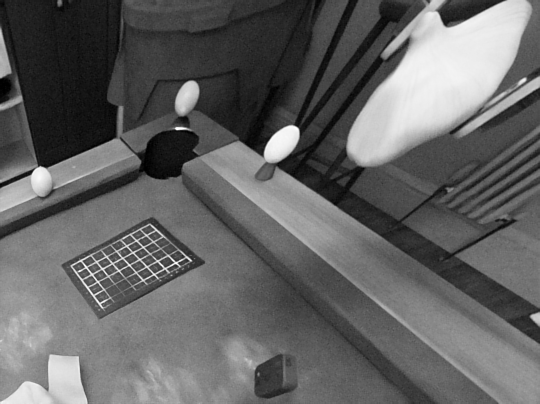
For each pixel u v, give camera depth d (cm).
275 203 36.8
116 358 36.0
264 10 63.6
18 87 148.4
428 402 24.8
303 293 33.3
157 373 33.9
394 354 25.8
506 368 23.4
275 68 81.2
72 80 148.7
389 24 103.5
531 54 80.4
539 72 10.9
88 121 170.1
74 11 126.2
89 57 143.0
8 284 46.5
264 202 37.3
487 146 93.2
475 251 103.2
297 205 35.8
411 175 112.3
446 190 100.6
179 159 53.1
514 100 11.6
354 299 28.8
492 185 92.7
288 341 32.2
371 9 106.4
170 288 39.0
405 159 112.7
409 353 25.5
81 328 39.3
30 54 134.5
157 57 77.0
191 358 33.8
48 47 134.4
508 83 85.4
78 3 124.8
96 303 40.4
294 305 34.0
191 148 49.5
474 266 104.8
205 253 40.4
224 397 31.0
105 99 162.5
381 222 122.1
